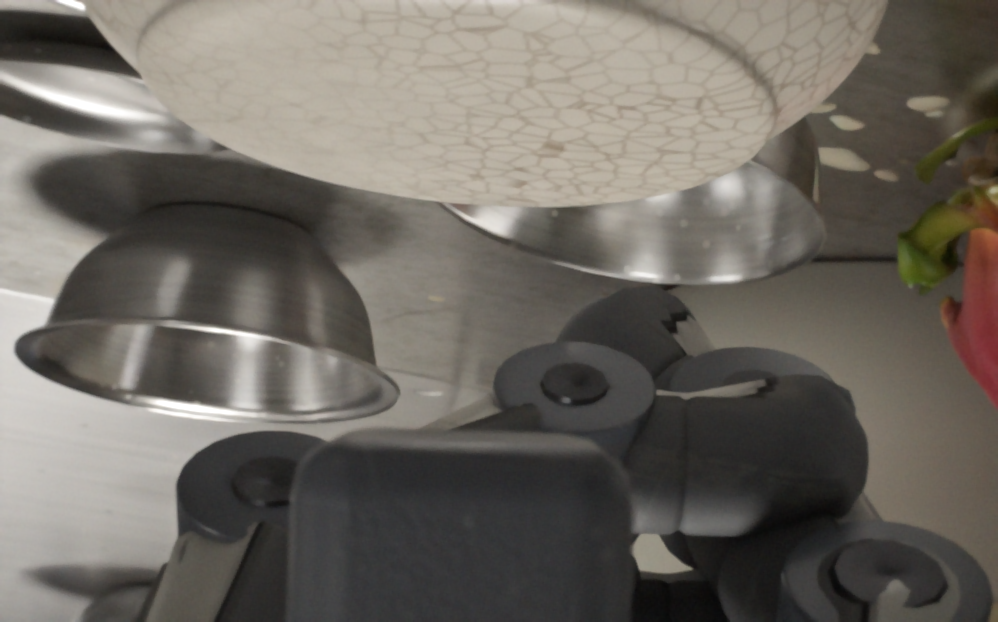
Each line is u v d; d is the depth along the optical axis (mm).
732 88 376
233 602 222
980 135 613
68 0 514
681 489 252
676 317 288
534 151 404
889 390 699
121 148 683
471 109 388
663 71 369
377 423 972
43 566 1386
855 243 703
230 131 412
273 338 686
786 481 251
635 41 361
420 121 395
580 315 289
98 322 687
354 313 720
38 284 825
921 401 696
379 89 384
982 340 601
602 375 255
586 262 611
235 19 367
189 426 1009
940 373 698
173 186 711
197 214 716
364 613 133
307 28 365
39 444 1071
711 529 255
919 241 589
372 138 405
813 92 396
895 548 248
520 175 417
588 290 772
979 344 603
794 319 716
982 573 247
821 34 379
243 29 369
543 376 254
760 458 251
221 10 365
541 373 256
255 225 716
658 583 266
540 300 787
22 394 982
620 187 420
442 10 355
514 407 249
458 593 133
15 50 596
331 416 772
